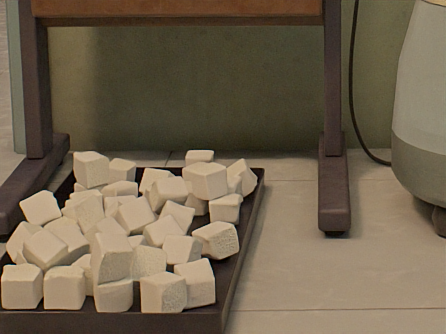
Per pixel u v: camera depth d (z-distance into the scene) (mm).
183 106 1662
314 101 1666
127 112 1661
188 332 1081
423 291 1192
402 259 1275
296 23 1507
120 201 1343
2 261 1211
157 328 1081
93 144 1668
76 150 1669
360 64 1658
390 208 1435
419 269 1248
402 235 1346
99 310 1117
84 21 1497
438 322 1121
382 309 1149
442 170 1295
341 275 1232
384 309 1149
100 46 1642
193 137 1671
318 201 1359
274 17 1504
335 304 1161
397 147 1364
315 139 1677
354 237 1339
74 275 1127
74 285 1125
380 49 1655
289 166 1600
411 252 1295
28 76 1483
